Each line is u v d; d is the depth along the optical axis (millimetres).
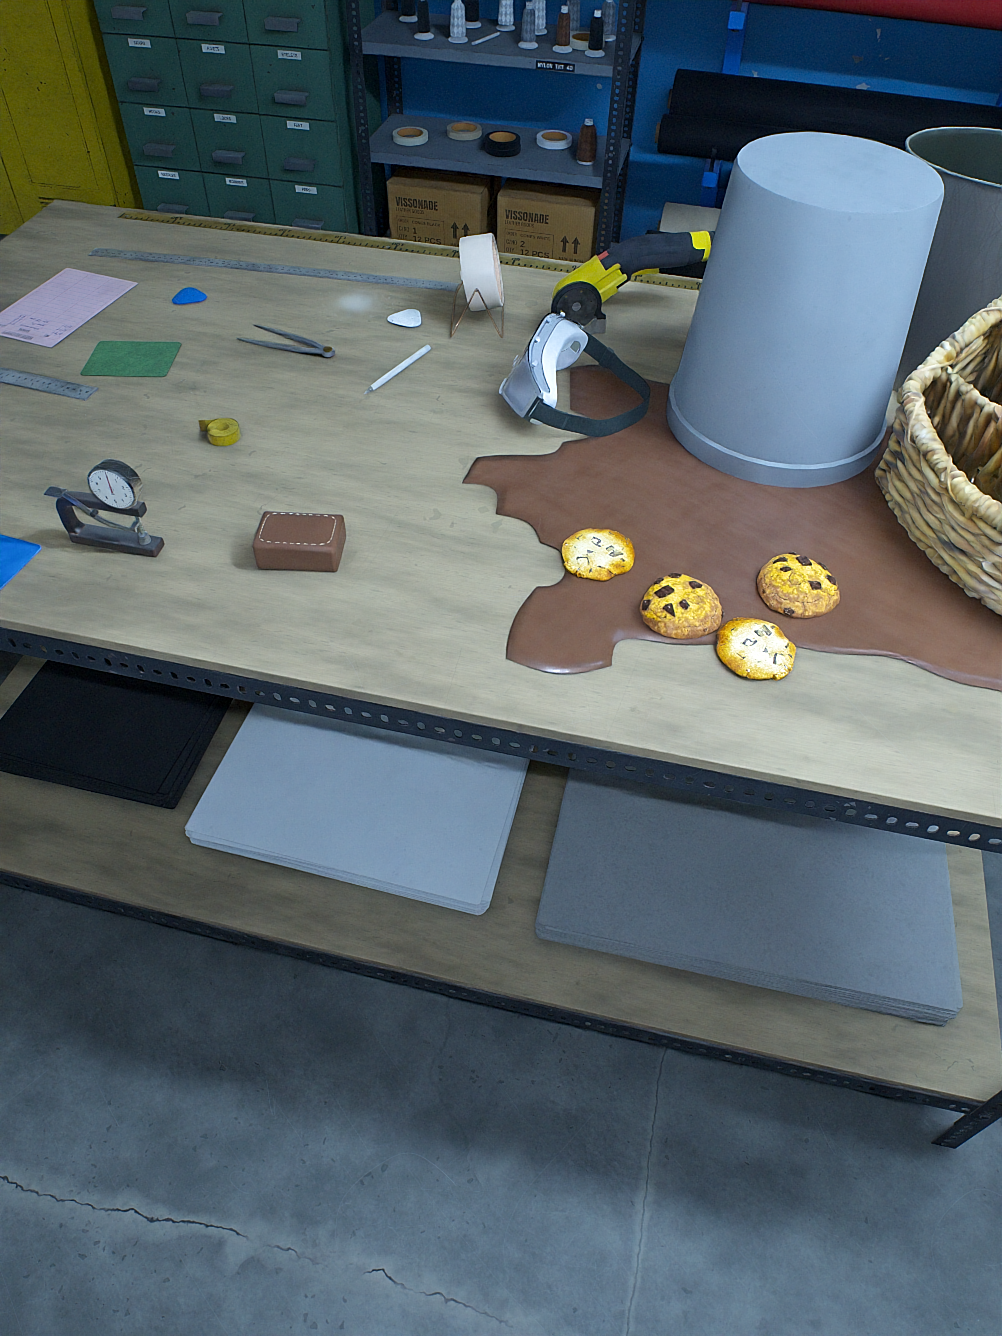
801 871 1485
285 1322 1277
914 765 873
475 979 1407
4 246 1528
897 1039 1358
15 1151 1410
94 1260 1318
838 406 1071
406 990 1596
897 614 1001
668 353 1342
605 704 914
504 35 2678
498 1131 1451
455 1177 1406
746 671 931
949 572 1024
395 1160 1419
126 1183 1386
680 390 1181
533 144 2903
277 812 1554
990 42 2560
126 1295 1291
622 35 2457
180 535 1062
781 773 864
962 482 973
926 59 2628
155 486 1119
